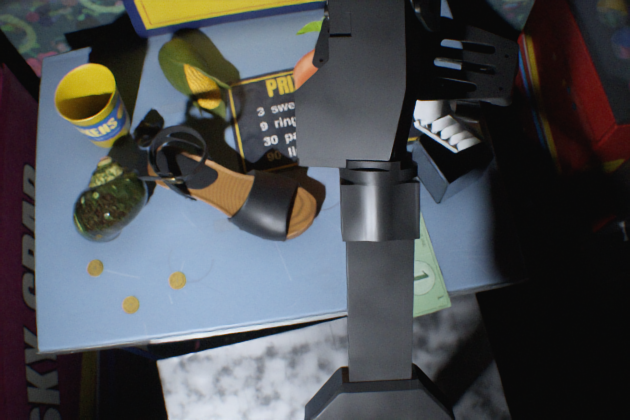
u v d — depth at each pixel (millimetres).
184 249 816
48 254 816
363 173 327
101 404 1217
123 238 822
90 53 930
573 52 777
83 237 797
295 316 784
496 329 1658
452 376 822
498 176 845
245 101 890
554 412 1572
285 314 784
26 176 1035
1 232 905
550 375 1608
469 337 840
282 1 910
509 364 1623
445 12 943
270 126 875
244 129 874
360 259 352
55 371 1020
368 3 305
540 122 939
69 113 809
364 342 366
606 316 1660
